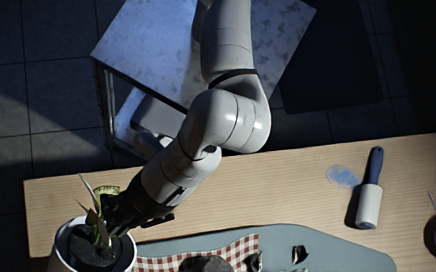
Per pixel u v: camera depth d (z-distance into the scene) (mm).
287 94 2533
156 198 839
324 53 2610
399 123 2589
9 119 2324
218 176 1455
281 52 1595
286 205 1464
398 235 1491
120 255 1073
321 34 2631
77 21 2470
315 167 1500
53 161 2311
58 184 1389
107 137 2220
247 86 771
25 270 2194
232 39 770
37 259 1340
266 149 2462
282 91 2535
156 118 2159
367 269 1369
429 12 2321
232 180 1458
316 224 1464
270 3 1627
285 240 1356
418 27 2417
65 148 2331
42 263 1339
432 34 2320
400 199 1515
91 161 2334
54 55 2417
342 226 1473
